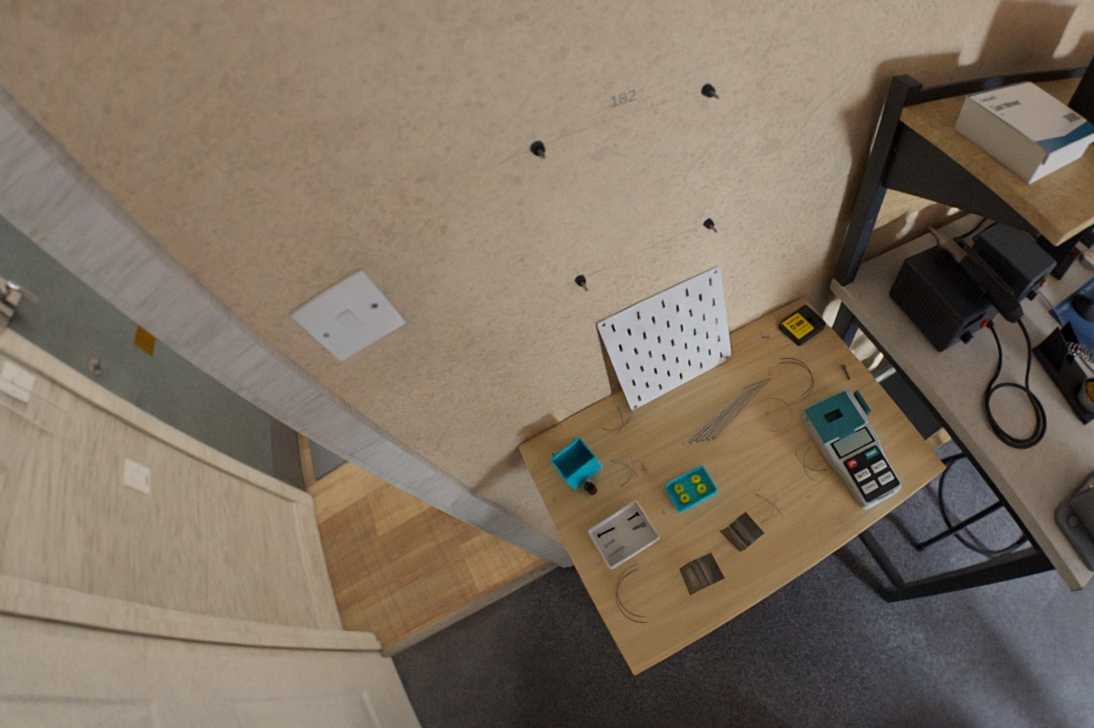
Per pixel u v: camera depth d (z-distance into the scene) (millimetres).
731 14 351
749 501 721
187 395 1081
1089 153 483
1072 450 690
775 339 846
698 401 795
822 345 840
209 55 160
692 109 427
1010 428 710
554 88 337
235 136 211
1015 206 441
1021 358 769
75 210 145
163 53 137
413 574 1477
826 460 742
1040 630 1351
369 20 213
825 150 575
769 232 669
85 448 616
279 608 1134
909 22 437
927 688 1302
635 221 519
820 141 556
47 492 475
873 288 834
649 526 704
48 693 274
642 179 473
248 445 1335
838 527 701
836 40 425
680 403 794
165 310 244
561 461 726
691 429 774
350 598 1430
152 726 433
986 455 693
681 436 769
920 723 1255
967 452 755
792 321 843
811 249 767
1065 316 811
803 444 759
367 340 422
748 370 819
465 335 513
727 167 520
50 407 530
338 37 210
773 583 668
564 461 733
